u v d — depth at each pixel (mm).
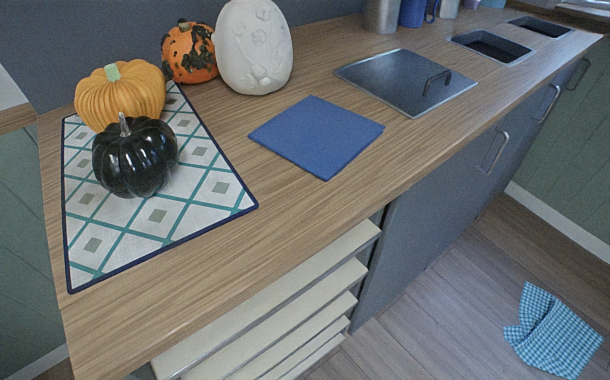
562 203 1377
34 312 819
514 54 835
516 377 984
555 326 1104
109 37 551
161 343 269
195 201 381
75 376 237
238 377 648
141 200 382
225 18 451
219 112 525
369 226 556
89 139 476
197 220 361
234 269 321
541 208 1485
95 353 251
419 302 1216
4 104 515
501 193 1633
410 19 827
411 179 425
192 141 465
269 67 495
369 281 730
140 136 346
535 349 1048
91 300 288
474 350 1064
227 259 329
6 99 512
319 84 591
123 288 300
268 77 504
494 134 695
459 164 627
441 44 768
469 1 1037
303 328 734
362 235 543
